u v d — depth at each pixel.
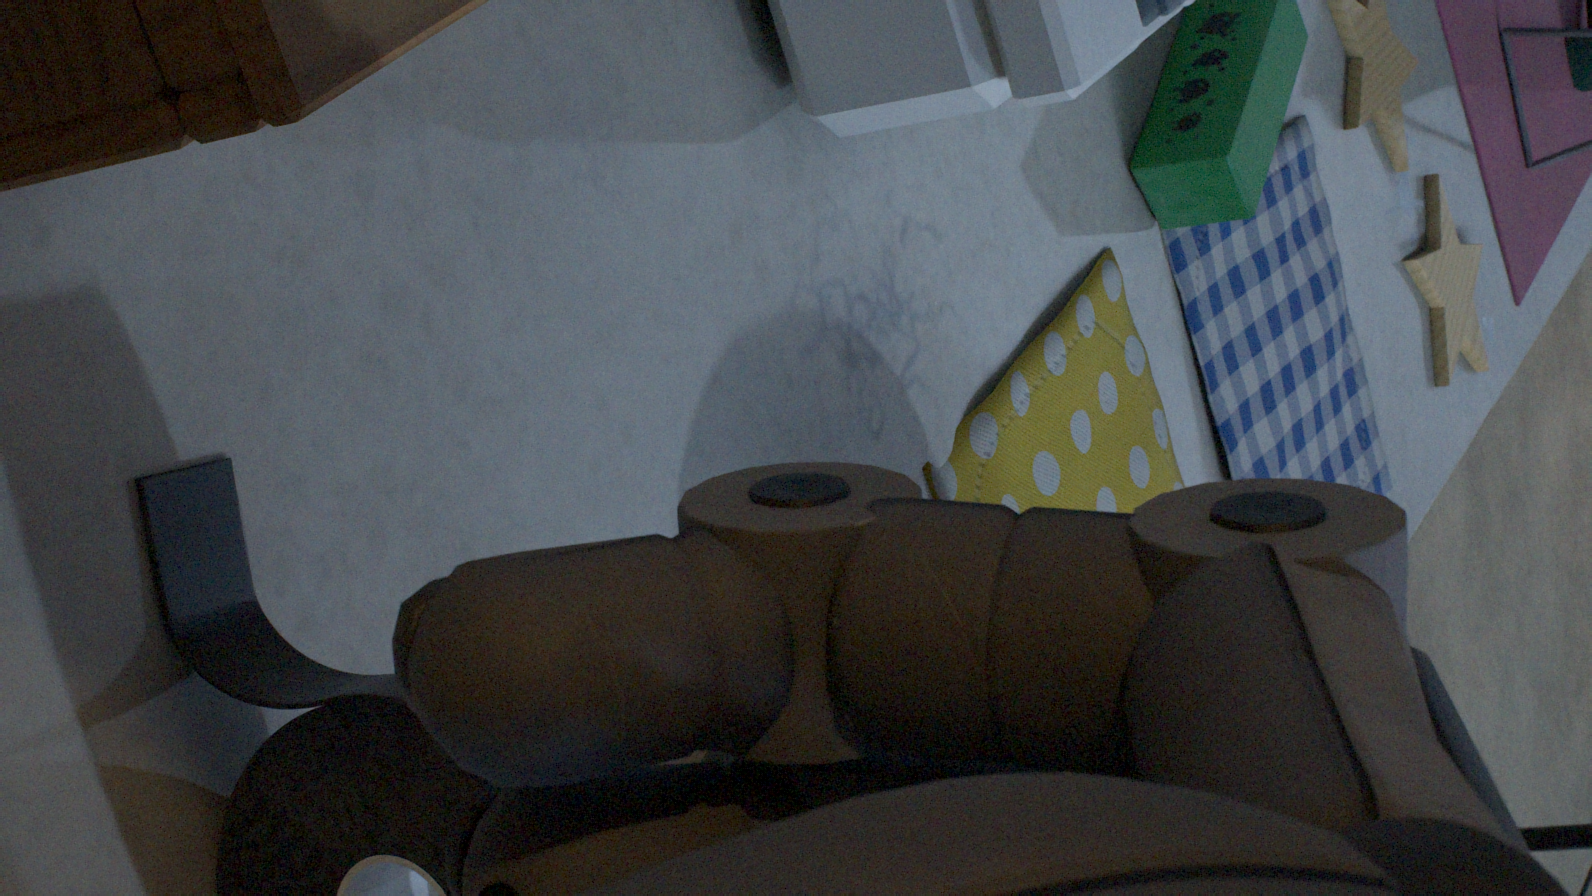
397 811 0.489
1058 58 0.664
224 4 0.391
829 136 0.730
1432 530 3.277
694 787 0.182
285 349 0.548
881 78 0.687
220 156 0.538
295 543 0.545
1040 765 0.172
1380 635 0.154
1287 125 0.997
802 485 0.180
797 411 0.702
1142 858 0.108
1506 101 1.214
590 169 0.640
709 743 0.176
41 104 0.415
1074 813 0.109
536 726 0.167
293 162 0.556
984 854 0.106
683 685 0.170
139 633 0.507
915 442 0.749
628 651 0.168
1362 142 1.059
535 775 0.170
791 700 0.175
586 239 0.636
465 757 0.170
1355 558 0.160
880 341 0.740
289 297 0.551
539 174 0.624
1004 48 0.669
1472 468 3.423
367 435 0.566
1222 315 0.925
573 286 0.630
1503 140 1.203
